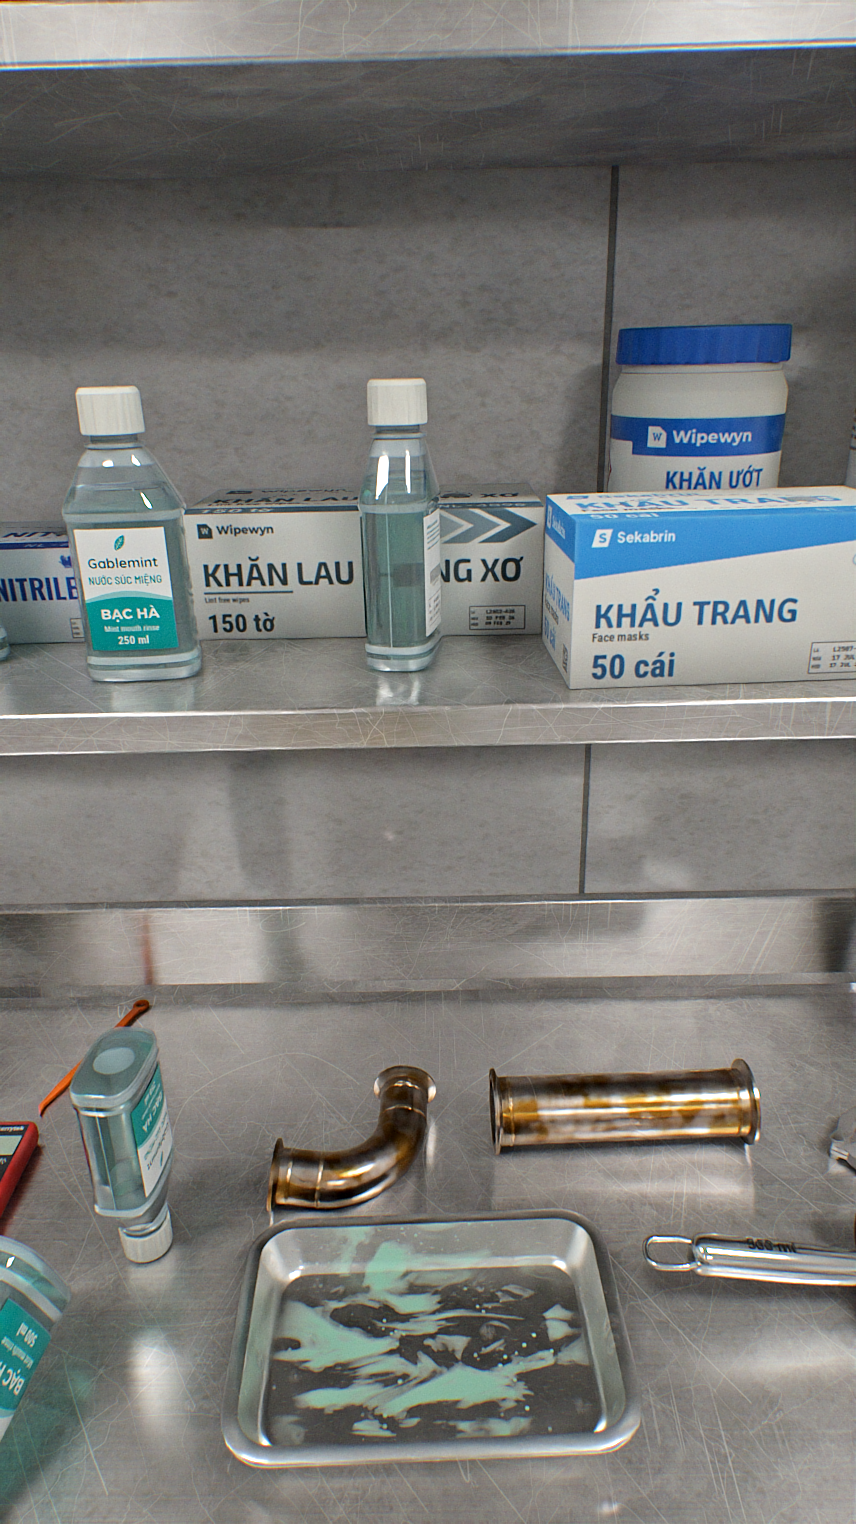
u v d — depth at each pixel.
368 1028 0.891
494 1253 0.658
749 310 0.718
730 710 0.525
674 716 0.527
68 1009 0.928
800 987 0.929
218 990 0.938
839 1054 0.844
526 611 0.646
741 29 0.405
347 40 0.407
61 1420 0.568
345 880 0.910
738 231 0.697
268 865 0.904
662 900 0.900
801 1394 0.572
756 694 0.530
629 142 0.590
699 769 0.864
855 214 0.693
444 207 0.692
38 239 0.700
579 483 0.767
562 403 0.744
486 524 0.624
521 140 0.576
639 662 0.540
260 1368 0.585
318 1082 0.827
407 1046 0.867
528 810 0.881
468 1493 0.527
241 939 0.918
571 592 0.527
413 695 0.542
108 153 0.583
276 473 0.765
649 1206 0.700
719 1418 0.560
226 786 0.872
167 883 0.912
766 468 0.629
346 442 0.755
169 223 0.696
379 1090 0.781
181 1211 0.705
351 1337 0.611
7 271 0.709
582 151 0.613
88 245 0.702
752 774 0.866
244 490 0.730
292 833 0.891
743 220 0.694
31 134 0.529
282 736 0.532
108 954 0.925
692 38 0.407
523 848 0.896
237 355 0.731
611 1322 0.585
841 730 0.530
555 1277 0.647
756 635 0.537
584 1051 0.855
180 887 0.914
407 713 0.527
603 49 0.409
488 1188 0.718
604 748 0.857
